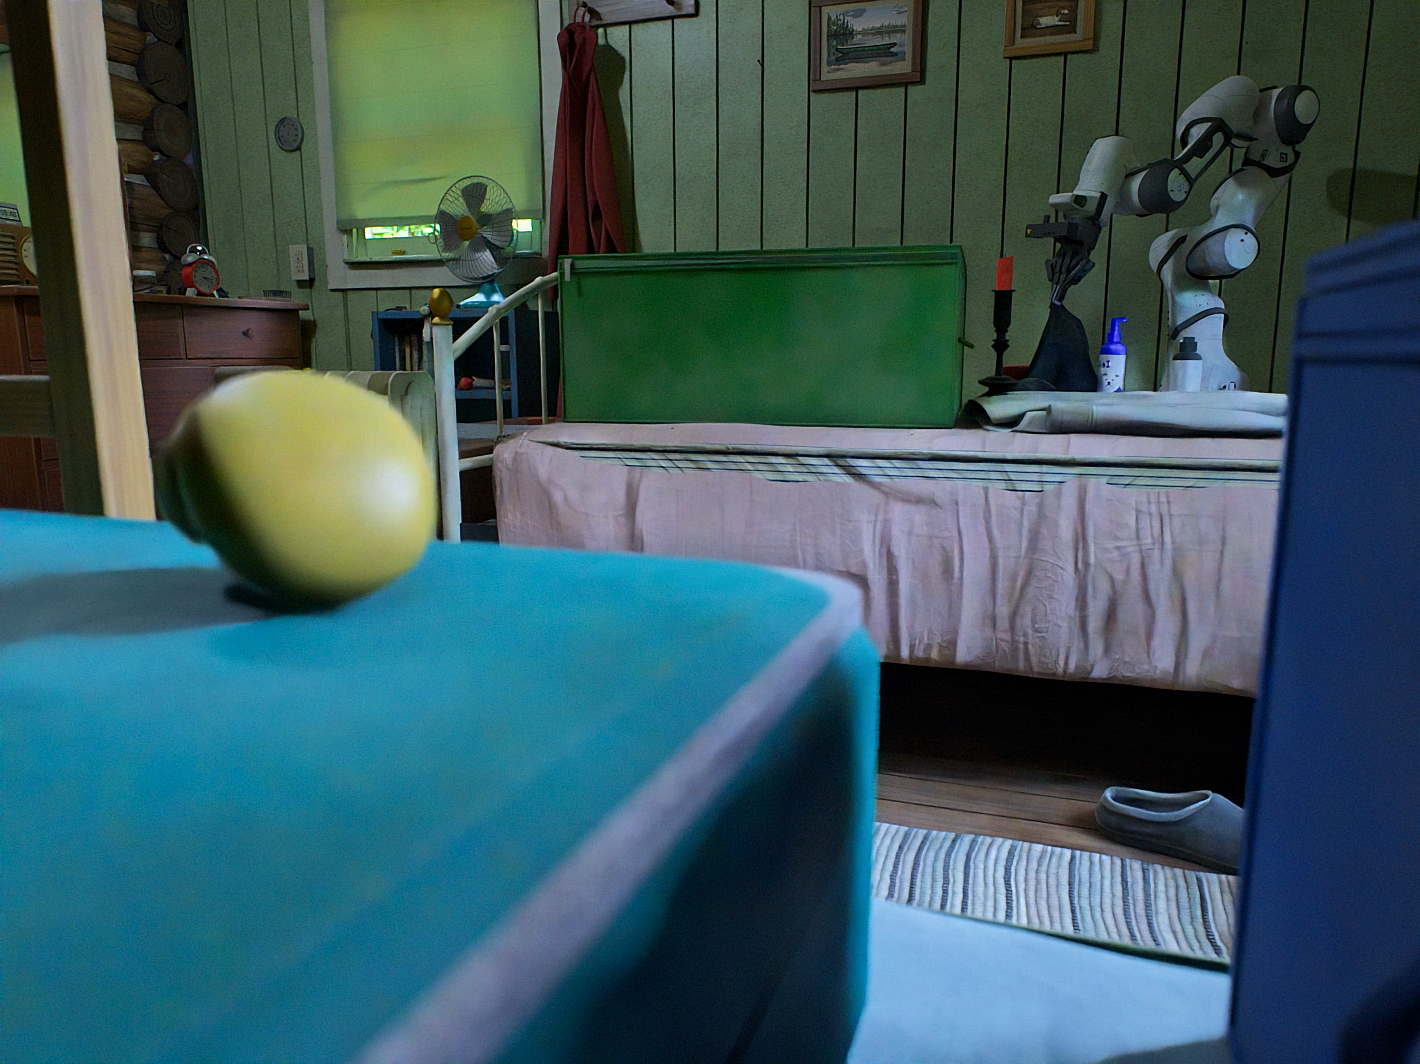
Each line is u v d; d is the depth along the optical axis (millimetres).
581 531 1634
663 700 207
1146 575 1367
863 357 1678
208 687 211
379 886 132
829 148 2773
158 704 201
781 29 2761
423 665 226
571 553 354
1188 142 2114
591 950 141
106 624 262
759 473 1553
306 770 169
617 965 145
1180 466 1361
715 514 1571
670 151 2923
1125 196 2065
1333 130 2382
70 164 612
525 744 180
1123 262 2580
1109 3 2490
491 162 3084
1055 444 1432
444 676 218
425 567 331
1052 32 2531
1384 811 225
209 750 177
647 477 1613
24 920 124
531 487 1663
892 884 1228
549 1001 130
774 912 213
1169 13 2451
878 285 1651
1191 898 1187
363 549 266
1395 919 218
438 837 145
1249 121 2154
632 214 2998
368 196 3246
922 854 1293
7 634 253
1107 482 1389
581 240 2894
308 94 3291
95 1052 100
